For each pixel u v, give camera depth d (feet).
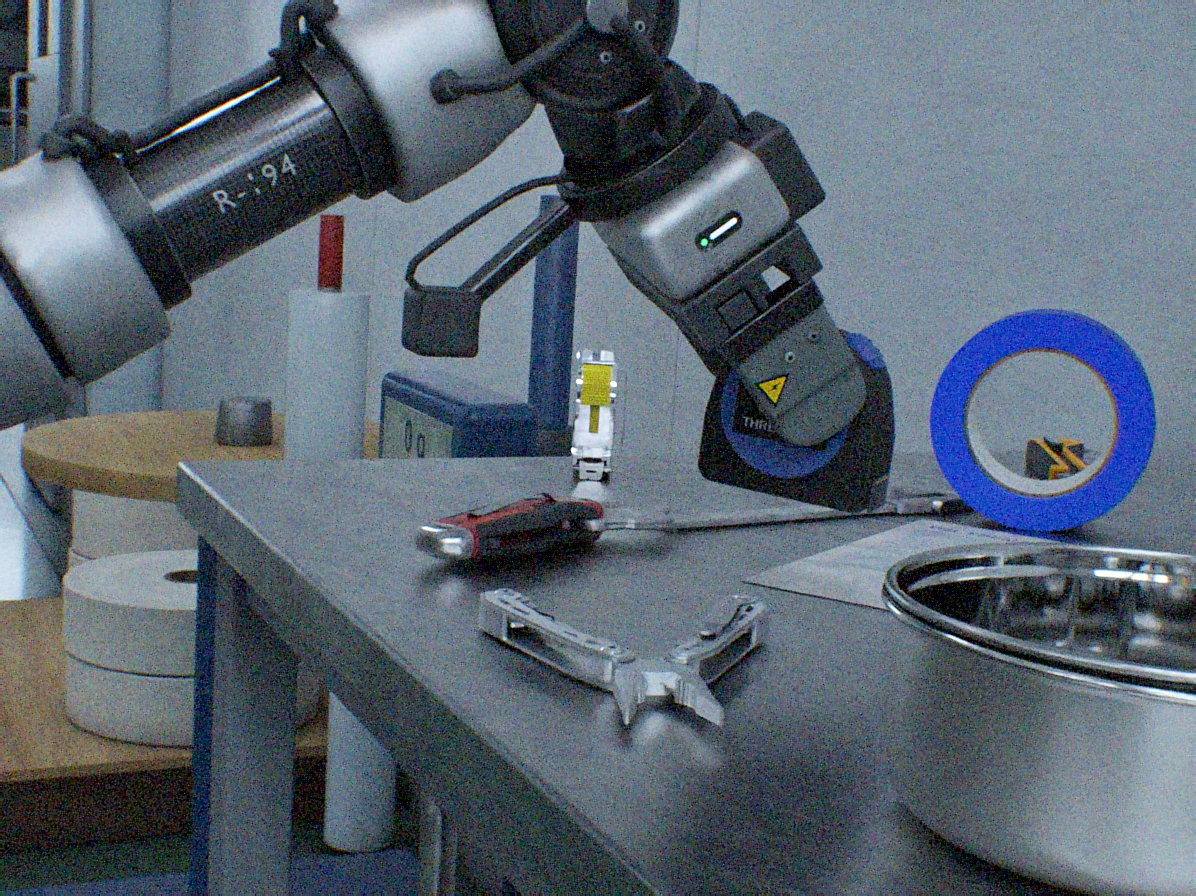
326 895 7.819
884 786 1.773
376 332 9.810
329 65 1.920
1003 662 1.489
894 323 5.189
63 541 15.087
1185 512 3.454
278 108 1.911
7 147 51.867
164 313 1.885
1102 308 4.363
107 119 15.037
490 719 1.910
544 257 5.995
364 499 3.089
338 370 5.669
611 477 3.459
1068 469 3.641
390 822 8.727
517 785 1.777
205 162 1.882
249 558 2.822
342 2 1.950
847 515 3.211
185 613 8.809
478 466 3.493
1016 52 4.664
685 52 6.393
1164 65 4.161
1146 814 1.452
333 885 7.930
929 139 5.023
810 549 2.894
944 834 1.589
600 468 3.410
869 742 1.910
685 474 3.545
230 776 3.293
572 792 1.702
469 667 2.102
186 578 9.560
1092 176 4.394
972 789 1.540
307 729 9.300
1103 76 4.355
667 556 2.776
